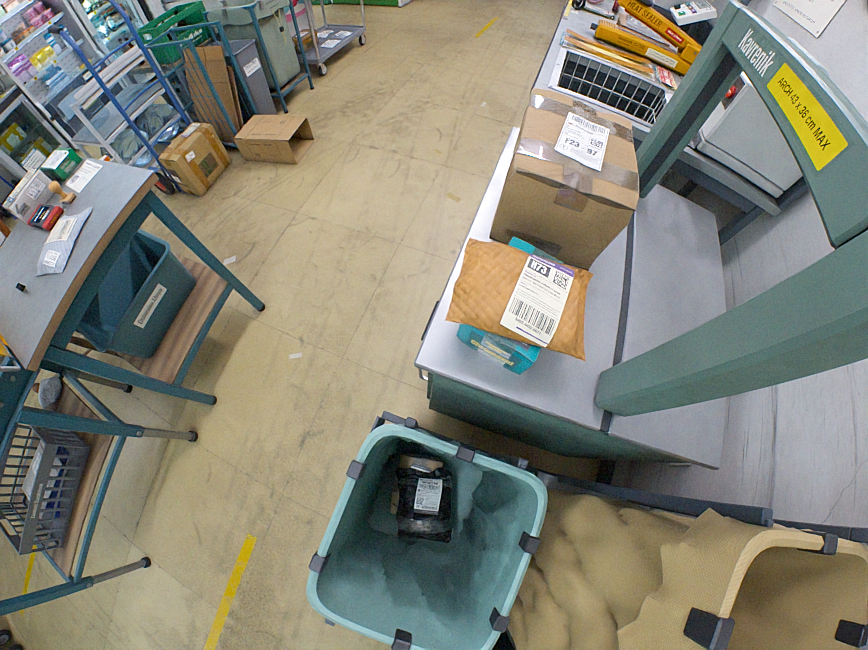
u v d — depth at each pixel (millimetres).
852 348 119
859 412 288
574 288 401
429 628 482
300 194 1552
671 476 733
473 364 463
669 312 509
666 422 438
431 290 1372
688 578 219
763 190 568
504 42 2362
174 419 1114
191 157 1346
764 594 294
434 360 462
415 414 1185
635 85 728
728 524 231
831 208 127
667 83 709
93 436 707
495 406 591
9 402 381
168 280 883
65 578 525
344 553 644
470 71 2087
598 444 595
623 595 303
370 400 1197
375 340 1283
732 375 215
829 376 368
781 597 261
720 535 221
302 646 837
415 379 1233
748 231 692
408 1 2727
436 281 1389
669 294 523
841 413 323
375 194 1559
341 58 2141
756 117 432
